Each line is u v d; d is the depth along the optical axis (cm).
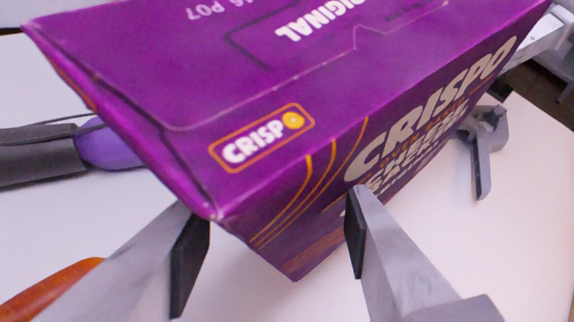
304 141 8.2
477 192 45.8
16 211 27.5
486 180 45.2
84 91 7.3
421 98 11.7
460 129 51.7
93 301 6.7
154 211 30.6
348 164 10.6
